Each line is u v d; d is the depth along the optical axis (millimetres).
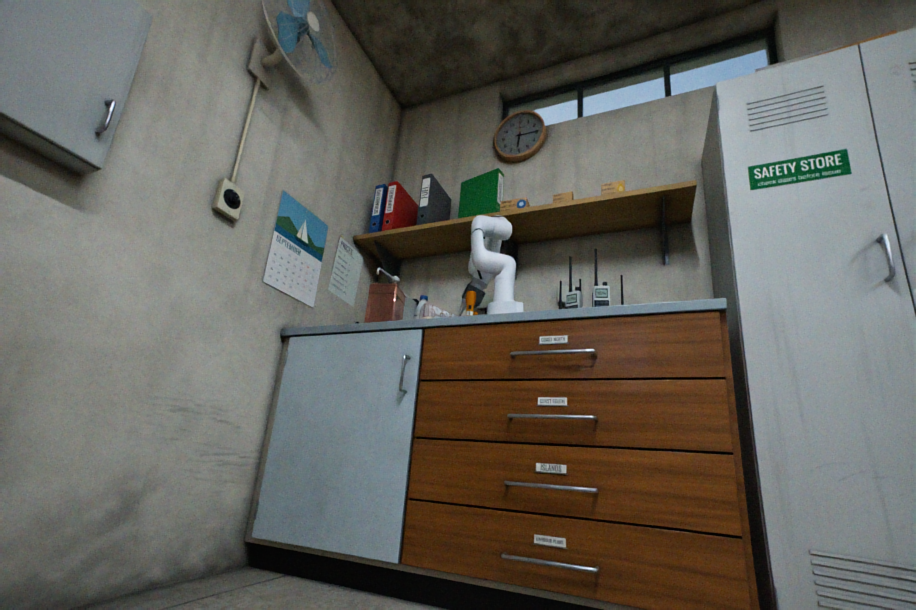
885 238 1228
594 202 1842
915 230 1242
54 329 1141
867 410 1165
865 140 1354
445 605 1328
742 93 1545
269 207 1803
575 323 1354
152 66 1399
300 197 1972
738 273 1380
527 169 2348
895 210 1272
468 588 1317
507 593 1271
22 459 1081
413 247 2348
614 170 2146
